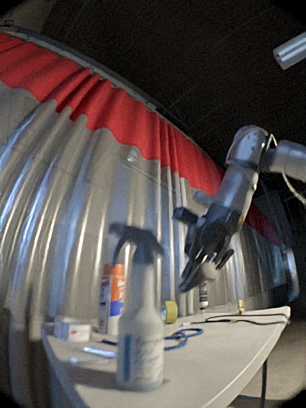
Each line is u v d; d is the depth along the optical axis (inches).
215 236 11.08
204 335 16.14
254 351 8.53
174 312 24.99
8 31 43.45
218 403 3.95
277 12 58.30
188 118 200.16
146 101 112.06
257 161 11.11
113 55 129.60
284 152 9.74
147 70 145.53
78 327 12.82
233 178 11.54
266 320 17.17
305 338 41.07
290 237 267.21
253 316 22.07
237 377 5.54
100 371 7.09
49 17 76.69
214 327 19.61
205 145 238.82
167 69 144.68
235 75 139.98
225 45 111.29
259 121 187.70
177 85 161.51
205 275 9.76
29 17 56.25
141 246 10.26
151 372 5.89
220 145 235.99
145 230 10.85
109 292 18.99
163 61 135.62
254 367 6.95
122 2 77.68
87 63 83.31
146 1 77.72
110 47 120.24
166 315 24.79
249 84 145.06
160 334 7.37
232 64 128.05
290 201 370.20
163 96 174.11
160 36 111.63
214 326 20.24
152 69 145.46
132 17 93.05
